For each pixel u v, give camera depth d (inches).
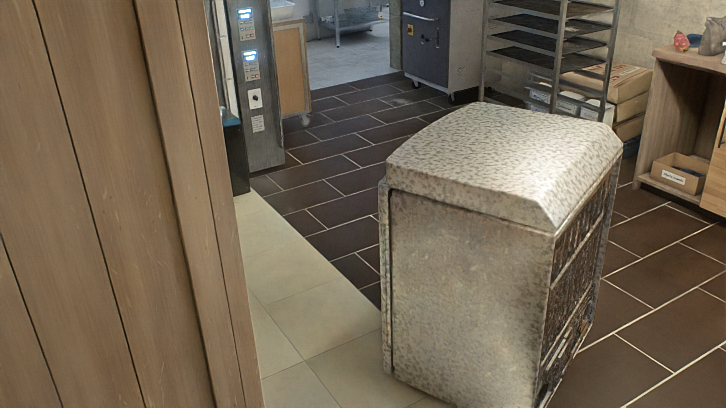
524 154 82.20
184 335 33.13
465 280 80.94
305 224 144.36
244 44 153.93
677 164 152.63
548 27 140.36
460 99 218.99
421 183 79.32
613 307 113.47
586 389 95.97
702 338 105.28
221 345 34.25
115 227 28.78
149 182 28.81
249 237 140.02
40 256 27.47
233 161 152.46
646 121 145.19
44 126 25.51
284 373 101.34
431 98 221.21
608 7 136.70
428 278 84.61
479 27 205.53
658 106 145.14
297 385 98.85
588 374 98.77
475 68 211.57
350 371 101.22
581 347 104.36
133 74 26.58
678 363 100.24
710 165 133.72
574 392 95.51
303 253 133.32
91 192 27.57
